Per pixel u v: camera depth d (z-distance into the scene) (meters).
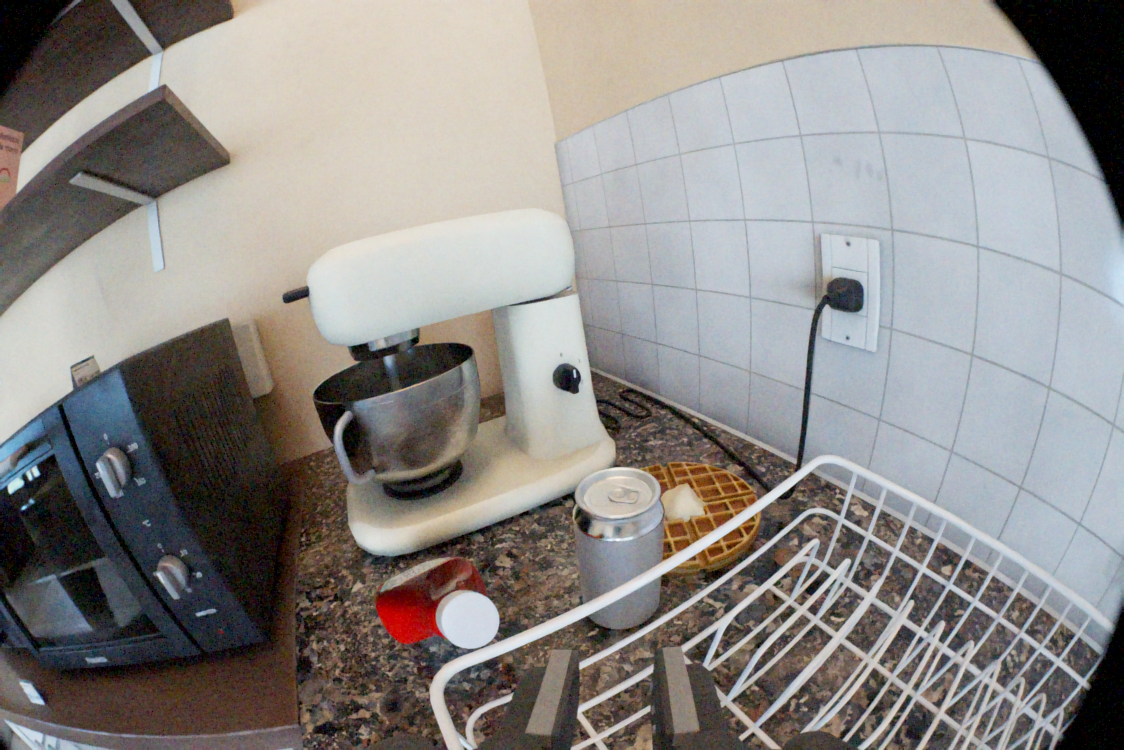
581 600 0.343
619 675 0.264
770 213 0.379
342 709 0.249
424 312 0.400
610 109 0.549
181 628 0.248
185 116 0.262
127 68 0.239
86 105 0.215
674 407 0.668
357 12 0.451
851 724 0.157
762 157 0.352
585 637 0.304
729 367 0.533
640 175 0.552
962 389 0.220
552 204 0.771
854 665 0.199
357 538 0.424
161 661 0.257
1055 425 0.111
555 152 0.732
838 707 0.118
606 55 0.487
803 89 0.254
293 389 0.678
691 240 0.515
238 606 0.272
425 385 0.386
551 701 0.073
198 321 0.554
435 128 0.624
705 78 0.364
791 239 0.368
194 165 0.405
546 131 0.708
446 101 0.610
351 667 0.291
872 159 0.230
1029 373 0.138
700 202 0.471
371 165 0.605
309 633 0.327
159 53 0.272
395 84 0.558
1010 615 0.130
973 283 0.180
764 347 0.463
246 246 0.556
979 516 0.208
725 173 0.412
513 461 0.519
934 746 0.095
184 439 0.268
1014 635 0.110
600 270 0.749
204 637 0.261
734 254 0.456
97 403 0.175
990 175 0.114
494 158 0.691
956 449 0.235
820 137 0.271
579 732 0.224
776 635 0.170
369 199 0.627
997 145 0.089
